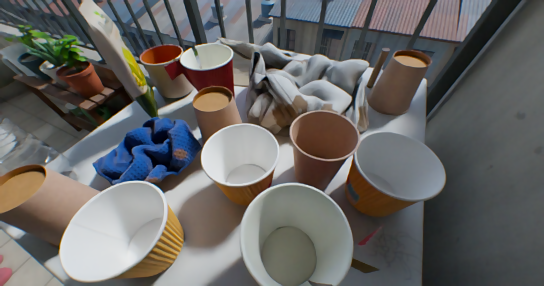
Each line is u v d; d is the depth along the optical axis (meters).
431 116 0.568
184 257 0.236
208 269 0.227
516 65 0.322
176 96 0.413
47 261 0.238
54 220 0.215
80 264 0.174
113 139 0.357
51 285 0.947
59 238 0.231
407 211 0.261
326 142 0.286
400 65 0.318
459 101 0.451
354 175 0.228
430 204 0.414
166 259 0.210
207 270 0.227
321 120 0.263
